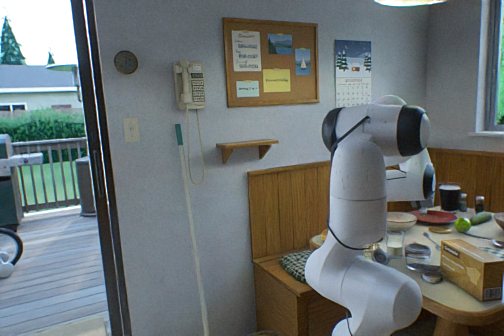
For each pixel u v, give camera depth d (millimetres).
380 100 830
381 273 694
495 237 1388
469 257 985
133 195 1718
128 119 1661
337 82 2156
